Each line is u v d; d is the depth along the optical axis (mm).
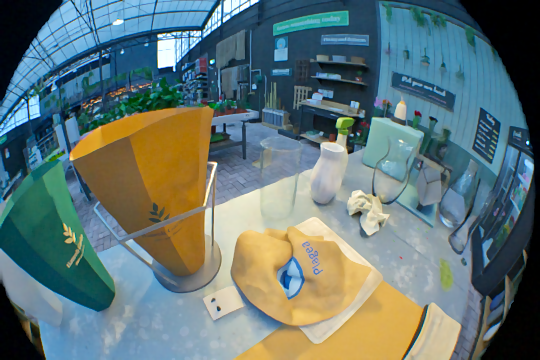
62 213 129
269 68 4099
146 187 147
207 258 349
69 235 138
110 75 8723
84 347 96
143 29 4434
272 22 3171
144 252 352
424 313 186
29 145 2442
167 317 235
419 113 1632
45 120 3803
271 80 4245
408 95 1779
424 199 454
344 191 584
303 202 531
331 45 2444
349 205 500
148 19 3874
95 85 4691
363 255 360
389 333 190
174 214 202
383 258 344
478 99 633
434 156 1590
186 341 204
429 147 1687
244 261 298
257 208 506
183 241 242
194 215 239
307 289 284
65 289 113
